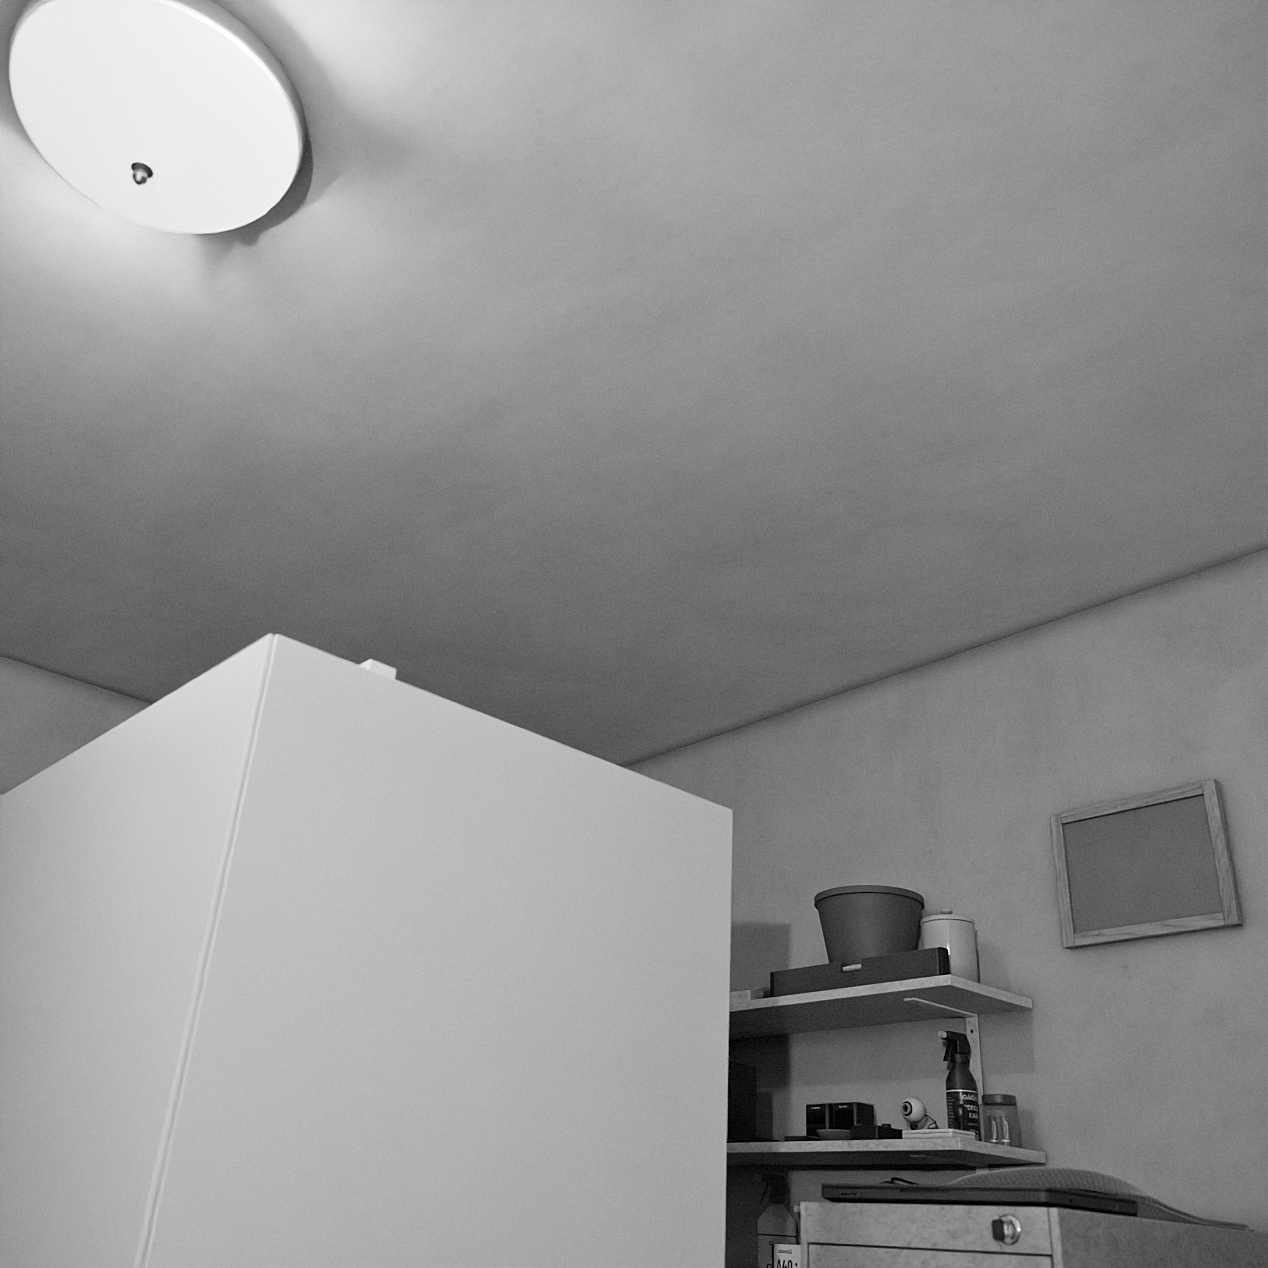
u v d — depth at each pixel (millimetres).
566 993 1381
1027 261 1589
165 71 1301
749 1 1281
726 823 1659
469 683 2903
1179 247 1553
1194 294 1625
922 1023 2371
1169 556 2217
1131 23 1279
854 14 1288
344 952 1203
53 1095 1251
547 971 1371
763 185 1501
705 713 2986
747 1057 2671
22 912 1537
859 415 1898
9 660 2923
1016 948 2275
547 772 1460
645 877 1522
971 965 2183
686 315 1717
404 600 2540
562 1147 1315
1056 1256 1349
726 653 2680
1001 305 1664
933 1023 2353
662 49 1338
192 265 1683
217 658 2856
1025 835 2343
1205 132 1395
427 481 2133
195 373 1898
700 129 1431
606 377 1850
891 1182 2074
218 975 1108
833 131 1423
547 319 1741
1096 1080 2078
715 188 1509
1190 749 2154
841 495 2100
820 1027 2511
